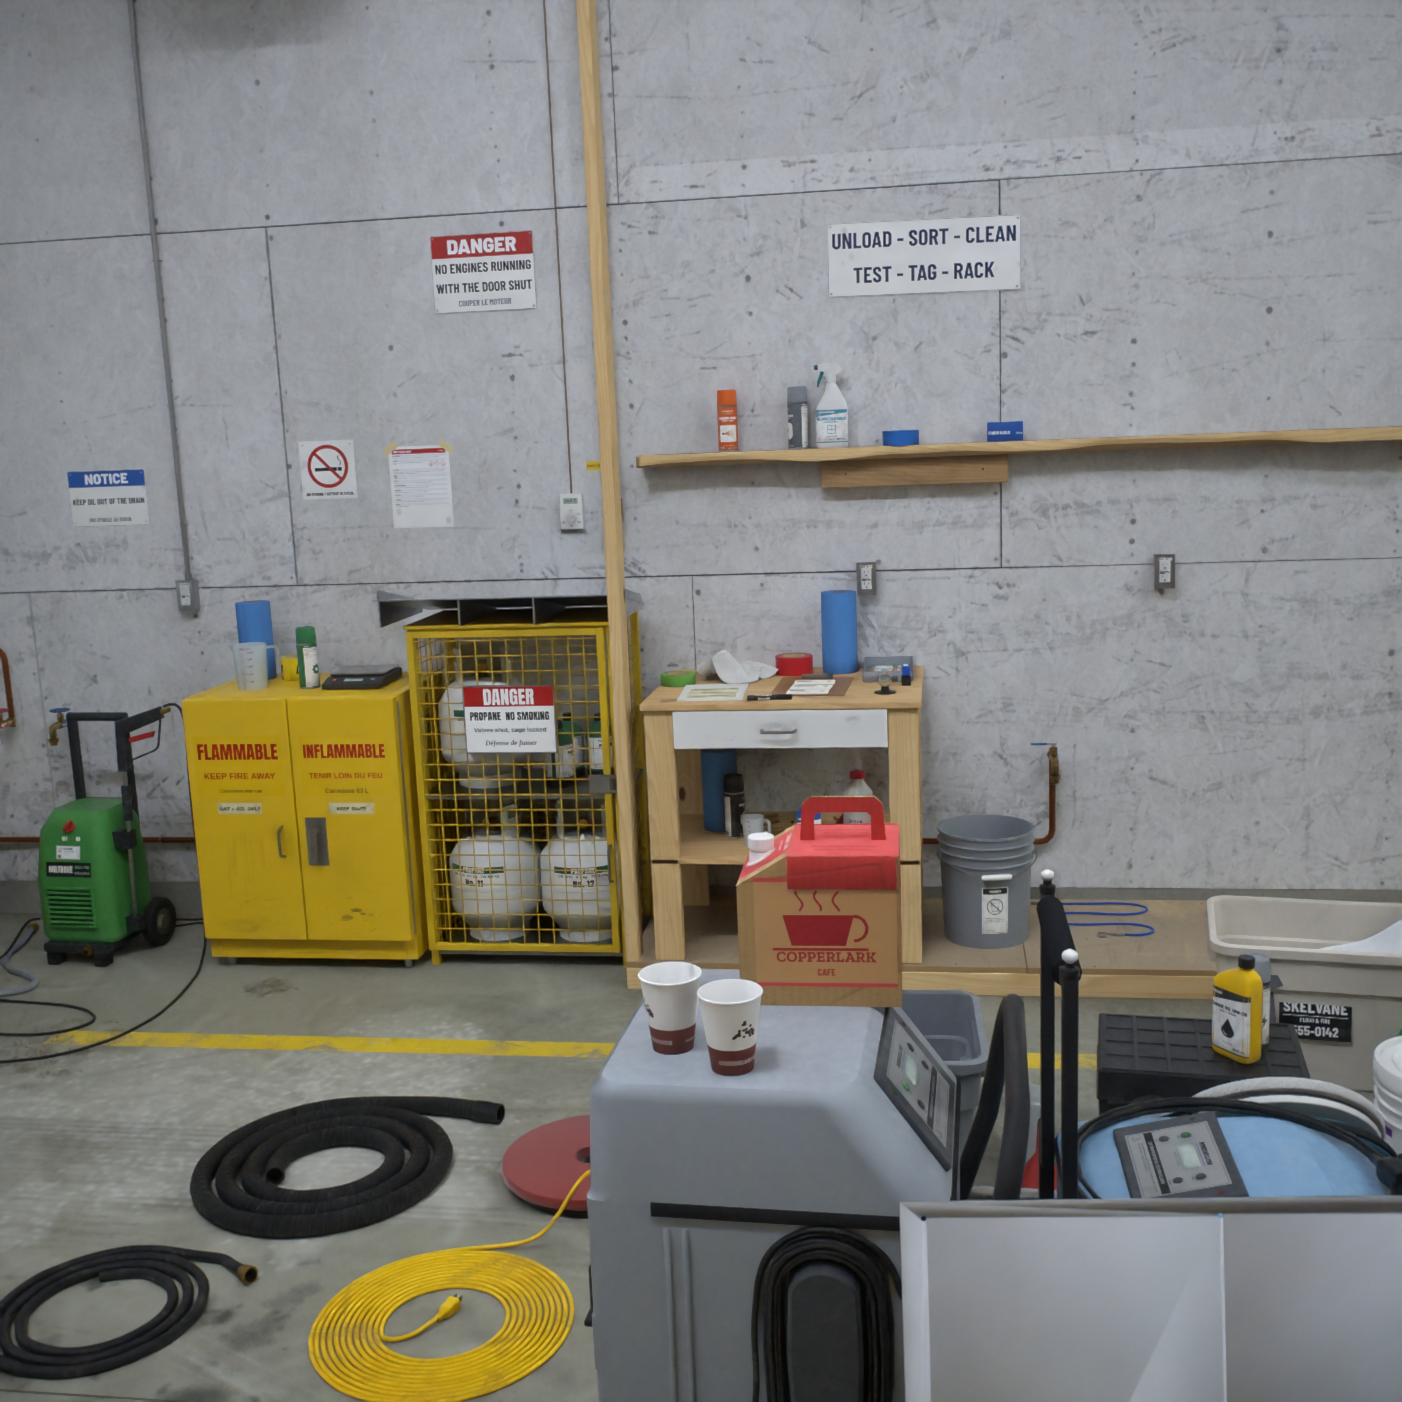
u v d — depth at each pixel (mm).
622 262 4928
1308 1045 3794
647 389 4991
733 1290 2008
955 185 4731
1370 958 3680
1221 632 4858
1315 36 4503
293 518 5256
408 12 4886
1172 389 4746
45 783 5587
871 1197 1948
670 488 5039
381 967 4962
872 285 4821
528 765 4773
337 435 5178
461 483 5143
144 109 5073
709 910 5124
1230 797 4949
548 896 4957
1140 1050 3378
